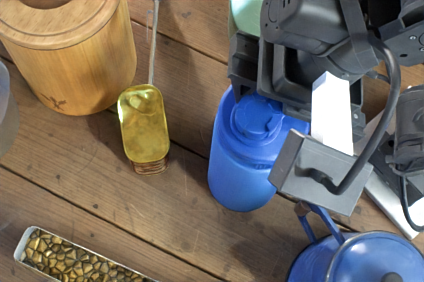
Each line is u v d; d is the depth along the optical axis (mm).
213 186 840
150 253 862
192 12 965
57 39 687
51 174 886
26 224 864
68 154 895
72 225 867
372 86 944
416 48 464
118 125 910
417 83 949
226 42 953
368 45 462
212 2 971
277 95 568
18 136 899
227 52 949
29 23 684
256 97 616
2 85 909
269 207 887
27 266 743
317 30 477
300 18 461
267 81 570
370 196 891
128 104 834
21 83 921
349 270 681
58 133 902
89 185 884
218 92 930
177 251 864
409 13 438
